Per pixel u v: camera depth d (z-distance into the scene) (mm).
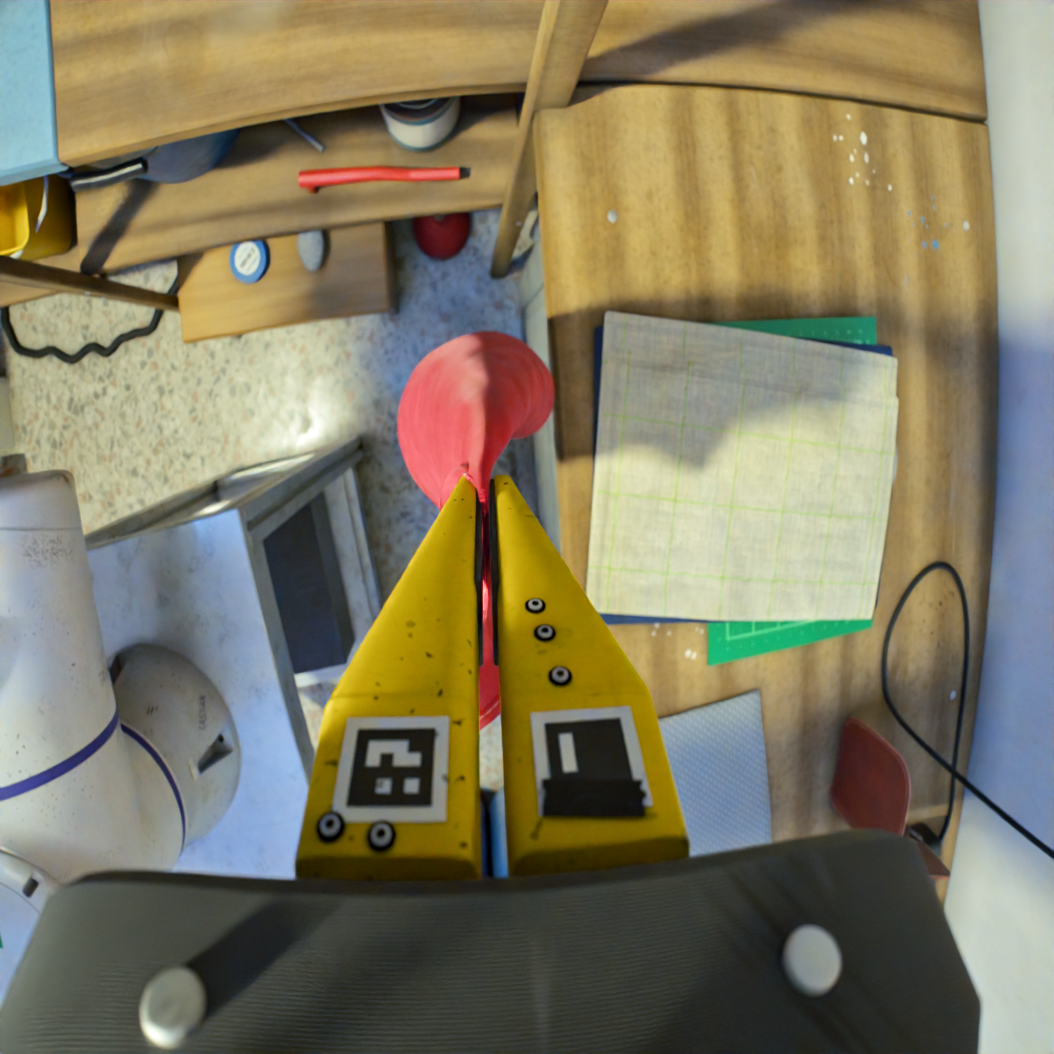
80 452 1188
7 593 320
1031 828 491
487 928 51
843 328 484
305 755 640
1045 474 474
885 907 52
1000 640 543
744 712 519
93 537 691
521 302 1145
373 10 403
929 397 509
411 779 72
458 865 65
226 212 728
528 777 74
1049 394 462
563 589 105
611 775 74
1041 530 483
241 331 992
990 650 558
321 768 72
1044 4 402
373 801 69
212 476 1243
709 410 472
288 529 1039
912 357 501
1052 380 457
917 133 473
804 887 54
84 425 1181
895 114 468
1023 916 495
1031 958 481
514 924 52
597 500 473
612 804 70
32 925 316
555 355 460
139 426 1203
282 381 1238
